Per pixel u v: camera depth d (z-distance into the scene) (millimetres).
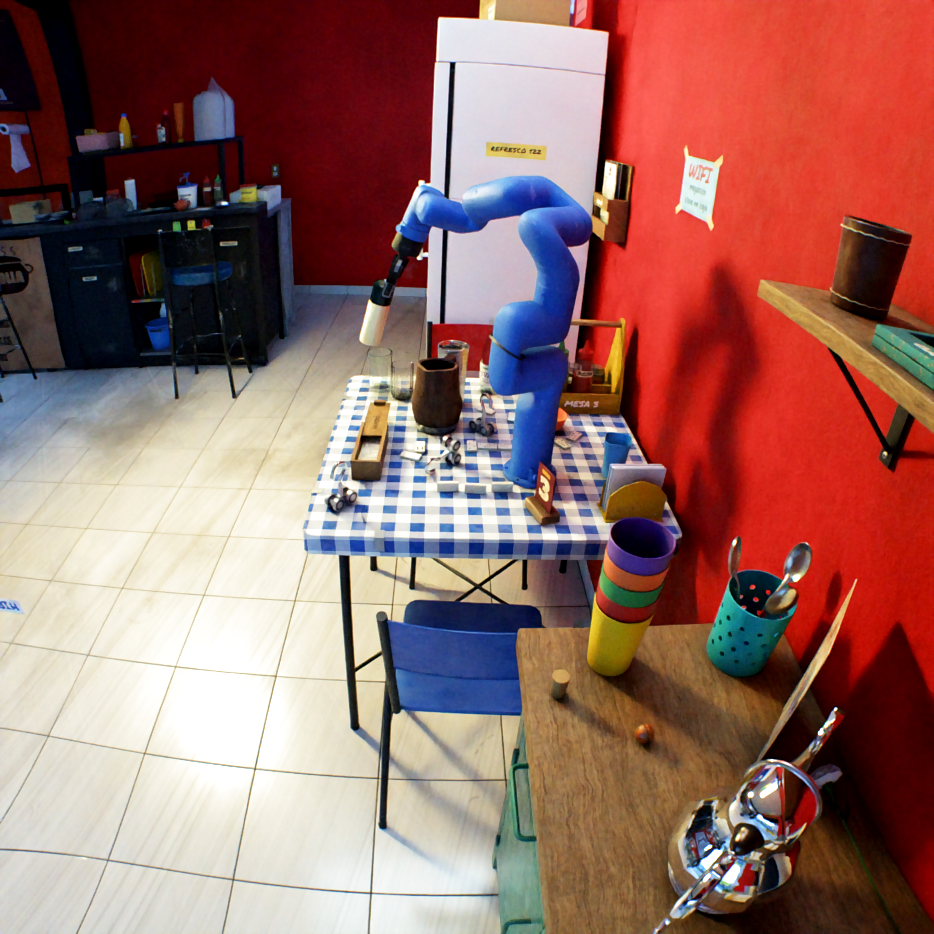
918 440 585
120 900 1131
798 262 834
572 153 1846
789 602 693
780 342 908
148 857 1232
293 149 4494
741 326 1045
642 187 1573
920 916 500
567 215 1134
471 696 1255
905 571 600
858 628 682
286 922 1152
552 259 1112
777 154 855
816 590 793
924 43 535
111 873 1180
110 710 1595
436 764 1580
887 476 643
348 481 1391
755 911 510
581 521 1306
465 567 2288
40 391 3437
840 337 463
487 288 2101
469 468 1463
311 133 4422
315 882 1251
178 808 1366
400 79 4177
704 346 1217
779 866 461
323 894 1226
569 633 870
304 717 1678
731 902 461
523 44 1641
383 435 1474
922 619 561
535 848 775
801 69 749
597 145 1830
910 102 553
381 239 4915
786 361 891
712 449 1182
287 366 3800
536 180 1179
